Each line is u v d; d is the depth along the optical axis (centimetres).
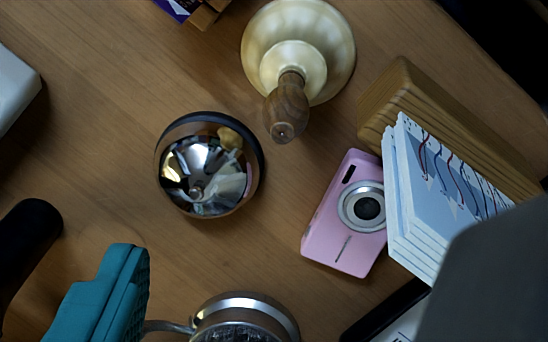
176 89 50.4
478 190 40.8
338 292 57.0
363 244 52.2
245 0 47.2
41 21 49.1
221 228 55.3
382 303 56.2
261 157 51.0
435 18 46.5
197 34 48.5
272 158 52.2
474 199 38.8
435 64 47.9
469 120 45.6
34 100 51.8
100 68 50.3
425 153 39.0
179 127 49.4
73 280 58.9
